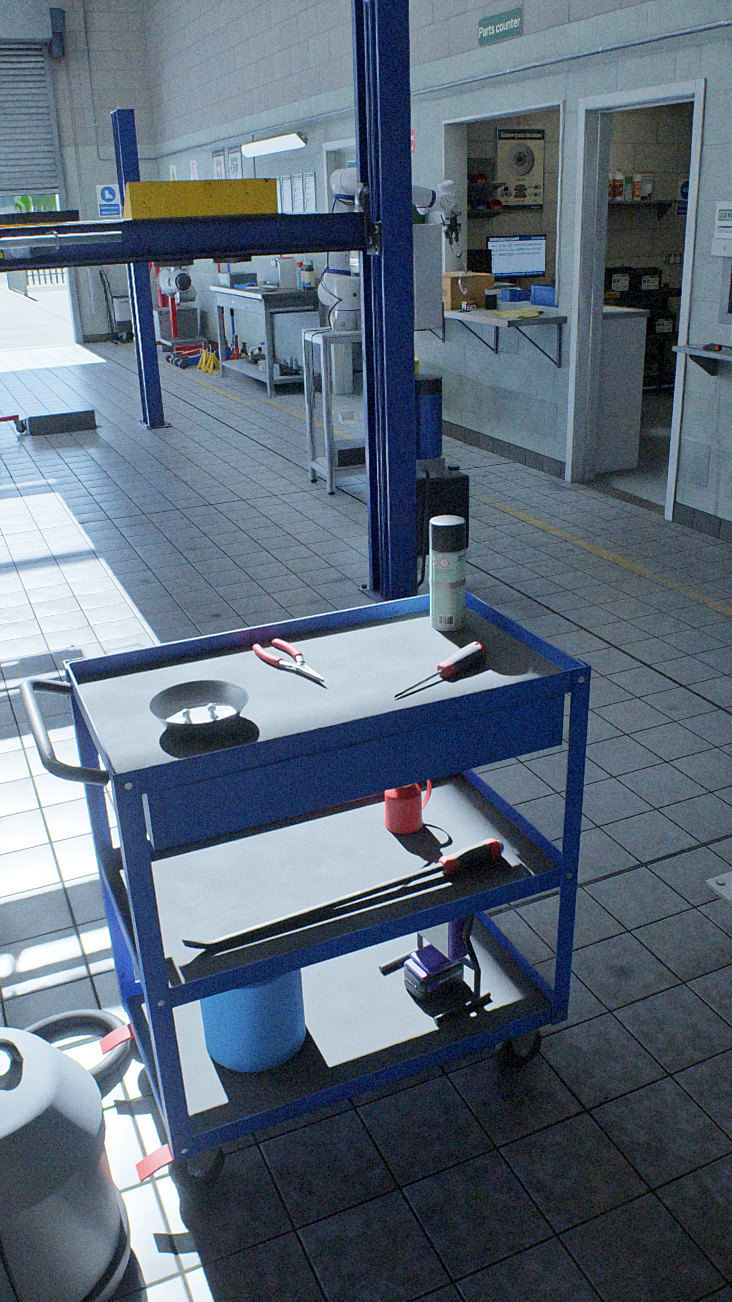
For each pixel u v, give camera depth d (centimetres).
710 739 321.0
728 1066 199.0
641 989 220.1
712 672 366.0
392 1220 170.7
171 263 362.1
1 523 574.3
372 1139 186.5
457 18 629.0
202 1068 184.9
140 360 801.4
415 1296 157.9
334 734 150.1
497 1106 192.5
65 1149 141.6
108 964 232.9
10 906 253.4
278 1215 172.2
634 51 492.7
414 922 169.9
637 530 524.7
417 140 705.4
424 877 181.8
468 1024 193.2
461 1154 182.6
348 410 855.9
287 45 879.0
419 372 771.0
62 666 388.6
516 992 200.7
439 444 421.1
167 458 711.2
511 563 482.4
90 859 271.4
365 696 164.7
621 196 820.5
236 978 158.9
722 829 275.1
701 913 243.1
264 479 646.3
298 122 876.4
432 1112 191.7
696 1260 161.4
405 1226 169.5
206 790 145.1
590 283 572.3
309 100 858.8
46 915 249.9
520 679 168.7
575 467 612.5
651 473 632.5
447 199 587.8
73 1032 213.2
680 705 343.2
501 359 662.2
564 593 443.9
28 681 164.6
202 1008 184.1
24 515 588.1
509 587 452.8
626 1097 193.2
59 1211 140.1
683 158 851.0
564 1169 178.8
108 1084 200.0
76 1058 206.5
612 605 429.2
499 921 243.1
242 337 1148.8
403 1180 178.0
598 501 576.8
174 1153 166.4
